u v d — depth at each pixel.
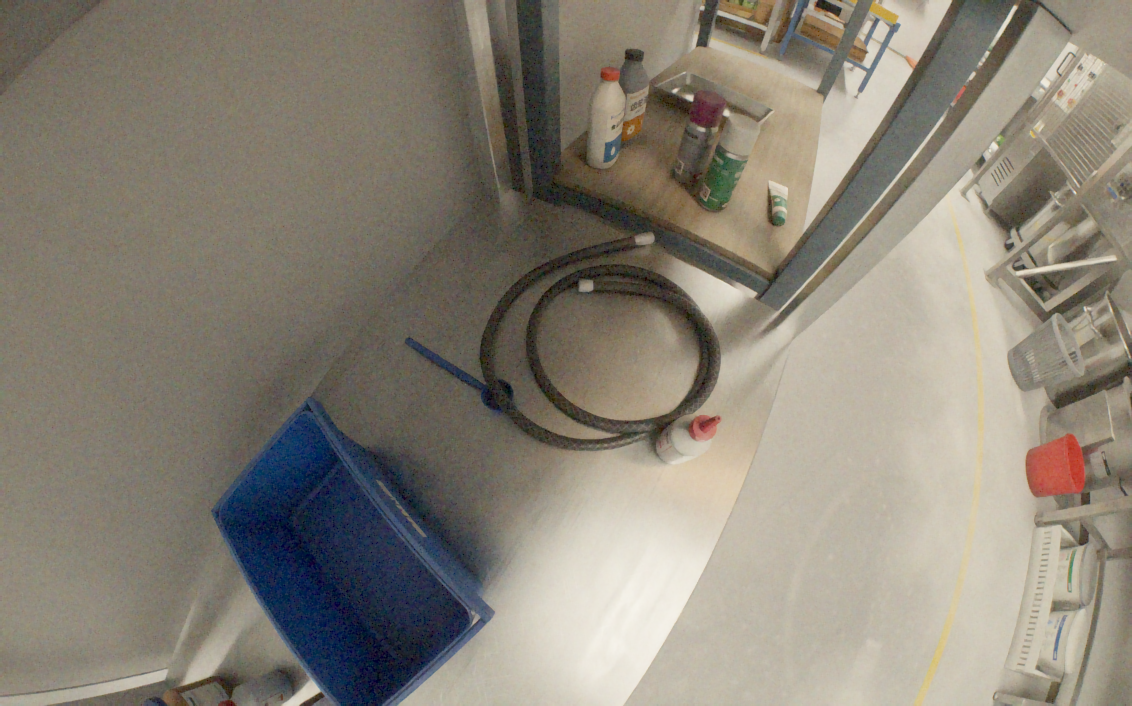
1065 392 0.638
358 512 0.391
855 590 0.564
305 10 0.194
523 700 0.313
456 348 0.483
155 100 0.129
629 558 0.381
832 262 0.369
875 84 1.750
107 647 0.168
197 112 0.172
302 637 0.247
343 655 0.269
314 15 0.205
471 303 0.511
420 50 0.343
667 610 0.356
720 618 0.565
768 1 1.563
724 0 1.653
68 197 0.096
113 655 0.175
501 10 0.394
